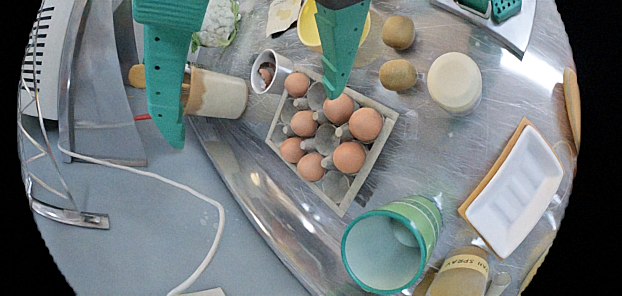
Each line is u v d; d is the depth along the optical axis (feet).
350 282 0.807
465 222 0.632
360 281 0.579
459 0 0.537
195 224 1.031
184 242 0.881
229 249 0.964
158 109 0.223
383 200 0.925
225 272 0.815
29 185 0.327
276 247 0.936
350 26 0.237
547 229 0.276
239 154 1.719
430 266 0.692
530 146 0.414
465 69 0.552
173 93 0.216
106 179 0.961
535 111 0.456
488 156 0.609
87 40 0.782
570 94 0.215
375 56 1.028
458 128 0.717
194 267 0.768
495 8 0.499
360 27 0.243
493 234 0.444
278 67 1.346
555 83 0.355
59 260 0.238
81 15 0.641
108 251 0.570
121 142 1.149
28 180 0.339
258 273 0.879
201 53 3.144
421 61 0.852
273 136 1.403
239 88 1.815
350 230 0.648
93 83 0.905
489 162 0.603
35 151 0.584
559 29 0.248
